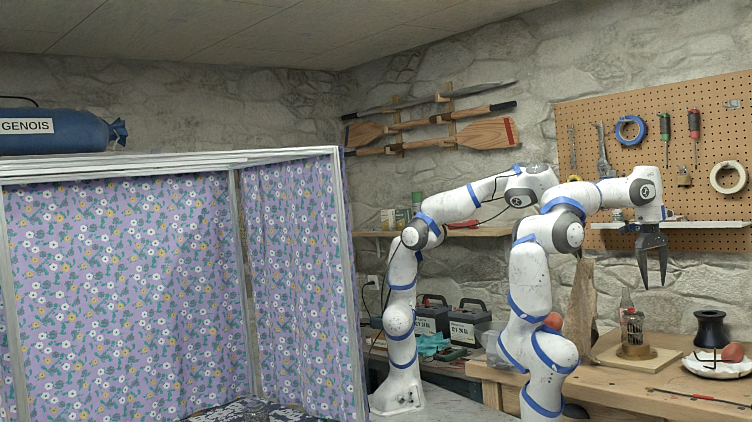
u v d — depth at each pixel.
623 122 2.375
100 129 2.437
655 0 2.296
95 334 2.005
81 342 1.963
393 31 2.831
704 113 2.189
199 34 2.556
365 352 2.971
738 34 2.107
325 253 1.973
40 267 1.900
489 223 2.971
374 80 3.461
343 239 1.835
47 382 1.903
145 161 1.448
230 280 2.331
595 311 2.139
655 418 1.812
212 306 2.270
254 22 2.457
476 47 2.920
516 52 2.761
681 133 2.254
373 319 3.400
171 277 2.174
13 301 1.260
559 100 2.629
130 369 2.085
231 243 2.330
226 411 2.211
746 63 2.098
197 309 2.245
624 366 2.021
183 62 3.038
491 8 2.595
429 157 3.214
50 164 1.314
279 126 3.398
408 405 2.269
